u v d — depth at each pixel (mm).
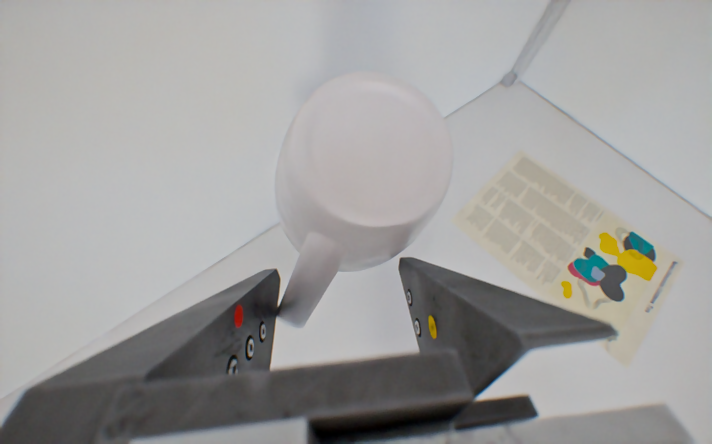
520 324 53
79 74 154
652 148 454
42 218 200
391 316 371
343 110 90
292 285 111
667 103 411
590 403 337
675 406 338
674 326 376
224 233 354
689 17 351
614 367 353
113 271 282
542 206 446
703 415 335
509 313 59
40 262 224
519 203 447
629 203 453
